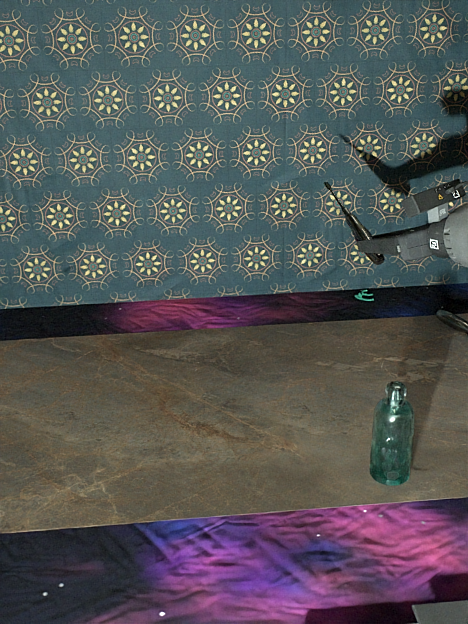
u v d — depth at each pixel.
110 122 1.758
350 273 1.966
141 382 1.608
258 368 1.650
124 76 1.721
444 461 1.367
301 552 1.181
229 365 1.662
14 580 1.140
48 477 1.344
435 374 1.619
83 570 1.155
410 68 1.773
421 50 1.759
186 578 1.139
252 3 1.684
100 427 1.471
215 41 1.709
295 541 1.202
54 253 1.870
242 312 1.880
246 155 1.818
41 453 1.403
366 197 1.888
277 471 1.349
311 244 1.924
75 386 1.598
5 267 1.873
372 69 1.766
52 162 1.782
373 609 1.084
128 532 1.224
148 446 1.417
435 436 1.431
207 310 1.892
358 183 1.872
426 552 1.178
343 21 1.717
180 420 1.487
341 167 1.852
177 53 1.712
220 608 1.089
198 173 1.825
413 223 1.927
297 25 1.712
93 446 1.419
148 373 1.638
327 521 1.240
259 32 1.710
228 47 1.717
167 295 1.943
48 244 1.860
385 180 1.875
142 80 1.728
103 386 1.596
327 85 1.770
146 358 1.693
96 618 1.077
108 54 1.699
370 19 1.721
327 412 1.504
